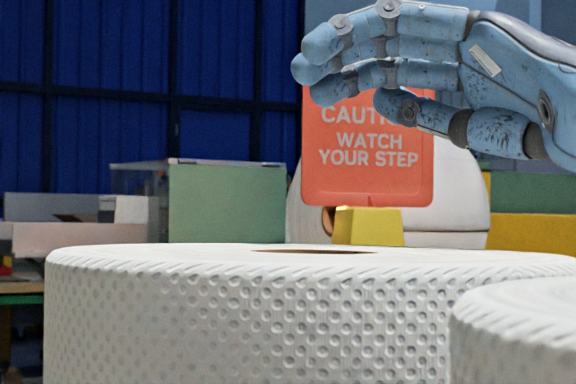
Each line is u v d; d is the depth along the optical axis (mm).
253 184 2755
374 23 449
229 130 9914
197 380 292
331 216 2427
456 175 2329
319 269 288
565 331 140
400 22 449
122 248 387
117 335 307
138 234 2753
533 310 156
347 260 316
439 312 291
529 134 441
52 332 341
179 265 297
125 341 305
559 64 414
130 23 9439
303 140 1788
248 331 288
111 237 2716
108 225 2712
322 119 1801
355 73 480
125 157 9410
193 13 9751
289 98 10265
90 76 9249
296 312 286
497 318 158
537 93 432
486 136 454
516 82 438
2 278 4448
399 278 288
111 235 2716
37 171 9008
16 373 4582
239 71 9970
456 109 473
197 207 2674
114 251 360
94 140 9265
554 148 426
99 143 9278
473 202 2327
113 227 2719
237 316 289
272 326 287
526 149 445
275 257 331
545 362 141
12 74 8904
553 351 139
